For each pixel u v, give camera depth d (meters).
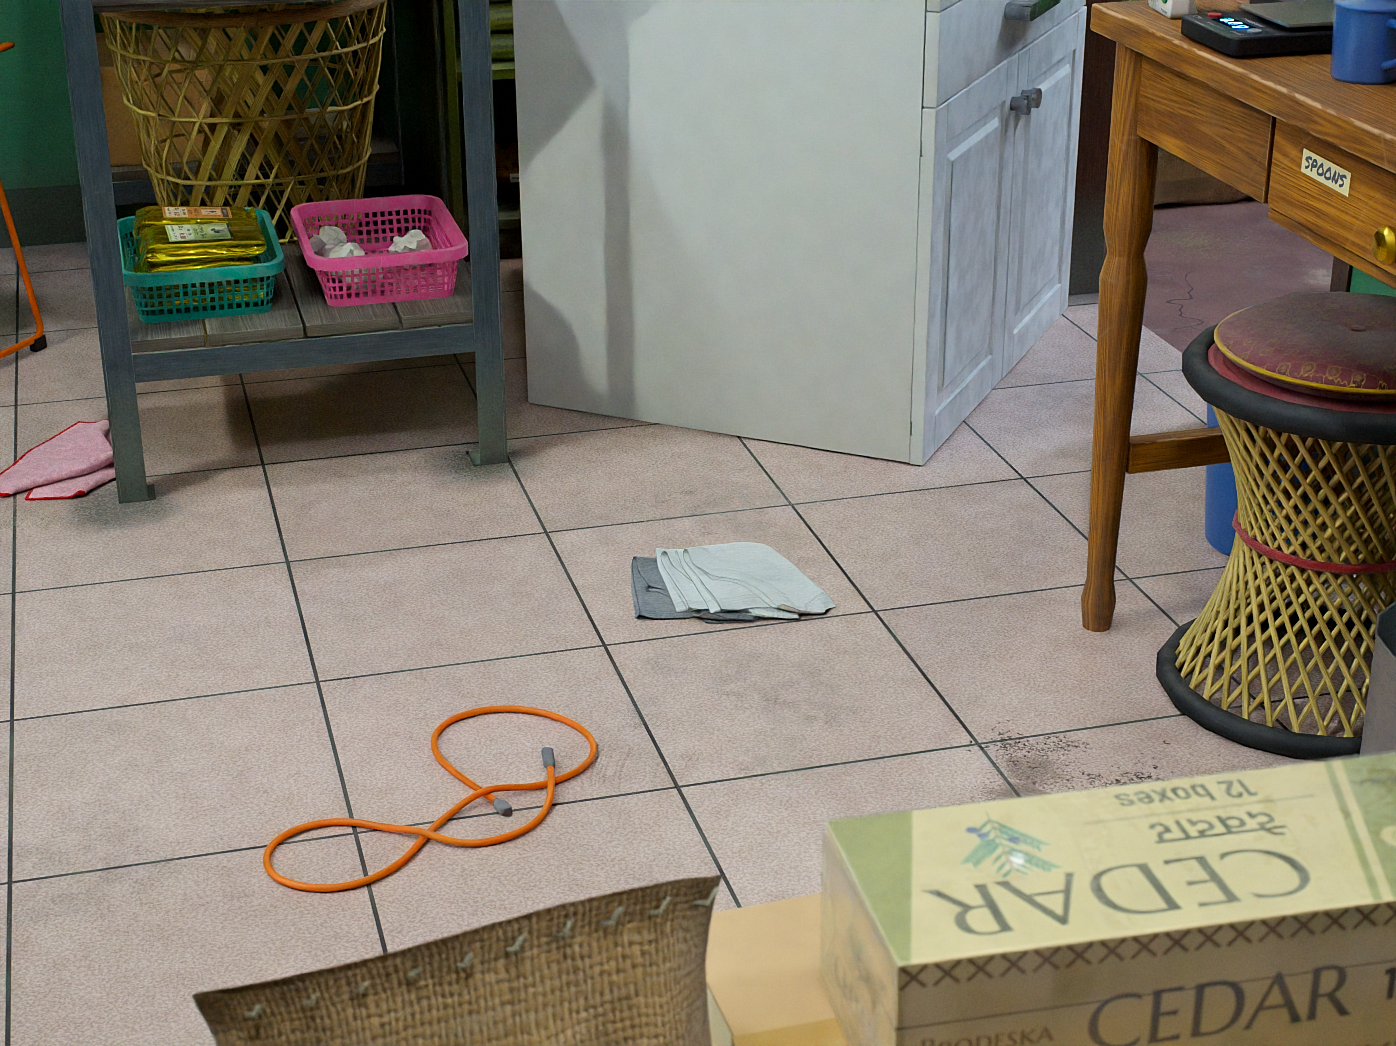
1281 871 0.931
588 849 2.252
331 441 3.259
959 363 3.243
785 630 2.696
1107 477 2.604
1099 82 3.715
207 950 2.095
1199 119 2.286
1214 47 2.200
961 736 2.459
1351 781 0.999
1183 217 4.292
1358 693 2.404
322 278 3.092
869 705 2.524
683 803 2.332
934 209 3.011
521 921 0.877
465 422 3.326
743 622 2.716
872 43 2.951
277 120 3.359
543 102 3.185
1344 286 2.894
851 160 3.027
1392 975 0.928
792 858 2.235
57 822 2.303
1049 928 0.894
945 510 3.022
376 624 2.715
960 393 3.273
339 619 2.728
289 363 3.042
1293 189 2.115
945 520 2.992
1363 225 2.004
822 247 3.093
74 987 2.043
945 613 2.737
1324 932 0.910
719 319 3.202
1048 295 3.670
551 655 2.639
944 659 2.626
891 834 0.960
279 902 2.167
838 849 0.952
